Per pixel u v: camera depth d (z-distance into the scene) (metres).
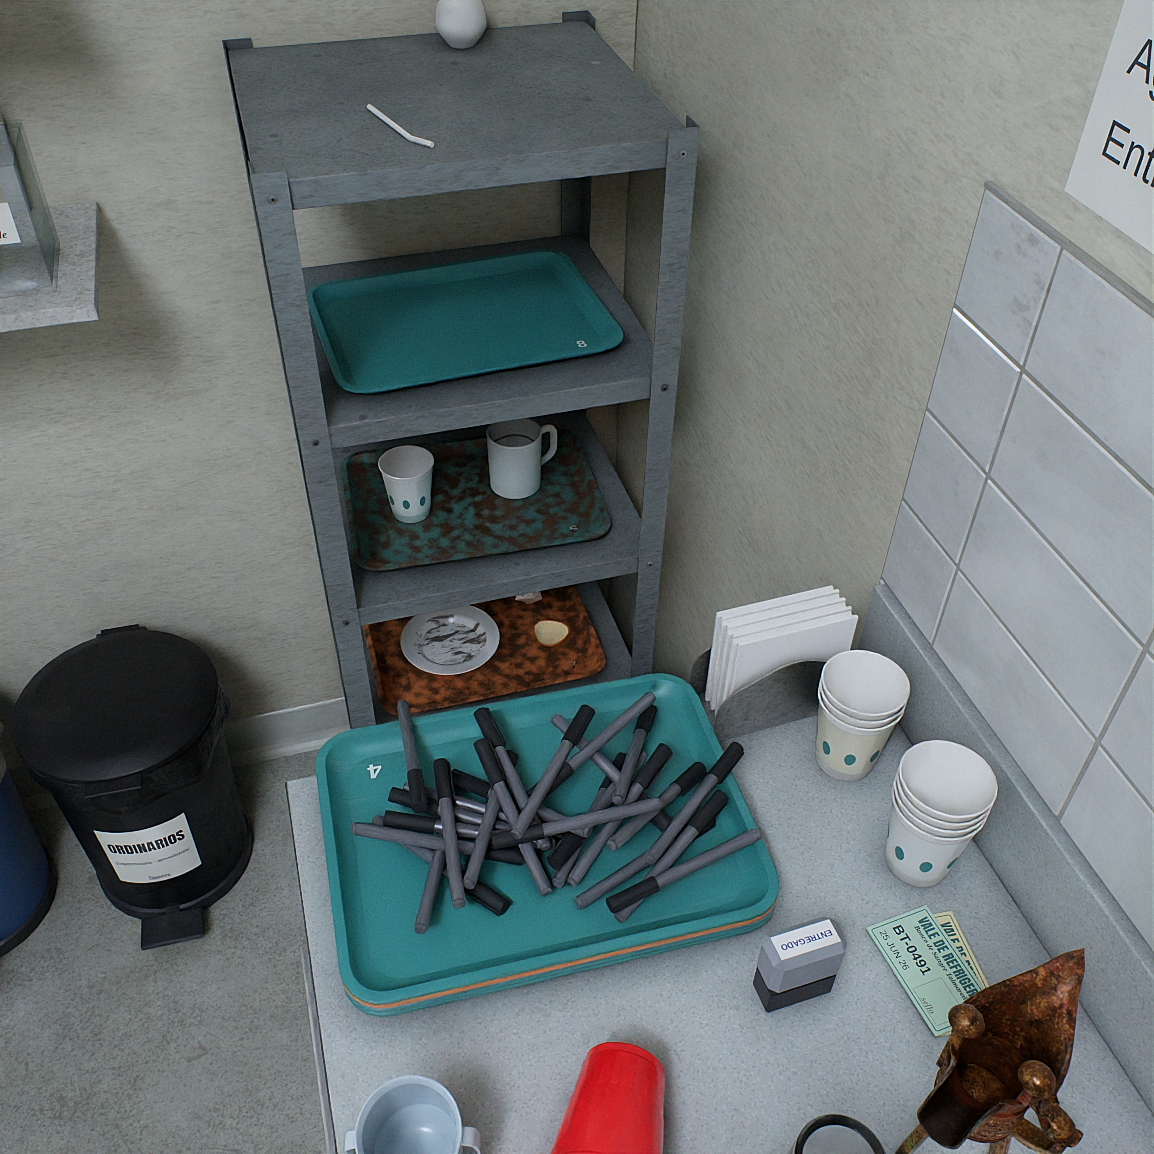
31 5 1.293
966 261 0.893
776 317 1.258
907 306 0.998
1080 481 0.811
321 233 1.566
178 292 1.564
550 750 1.058
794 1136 0.830
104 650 1.810
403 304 1.503
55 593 1.835
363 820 0.999
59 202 1.442
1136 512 0.762
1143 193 0.711
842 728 1.009
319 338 1.446
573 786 1.029
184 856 1.850
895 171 0.977
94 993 1.848
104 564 1.825
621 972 0.923
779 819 1.033
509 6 1.441
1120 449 0.766
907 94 0.939
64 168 1.417
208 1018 1.820
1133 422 0.750
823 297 1.144
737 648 1.029
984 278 0.875
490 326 1.464
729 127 1.284
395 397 1.351
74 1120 1.702
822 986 0.897
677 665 1.862
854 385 1.116
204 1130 1.694
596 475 1.720
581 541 1.609
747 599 1.502
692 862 0.942
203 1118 1.706
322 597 2.003
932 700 1.047
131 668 1.777
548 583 1.573
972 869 0.997
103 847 1.794
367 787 1.025
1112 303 0.748
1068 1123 0.703
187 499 1.789
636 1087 0.790
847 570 1.205
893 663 1.027
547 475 1.713
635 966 0.927
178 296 1.567
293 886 1.997
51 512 1.734
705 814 0.977
